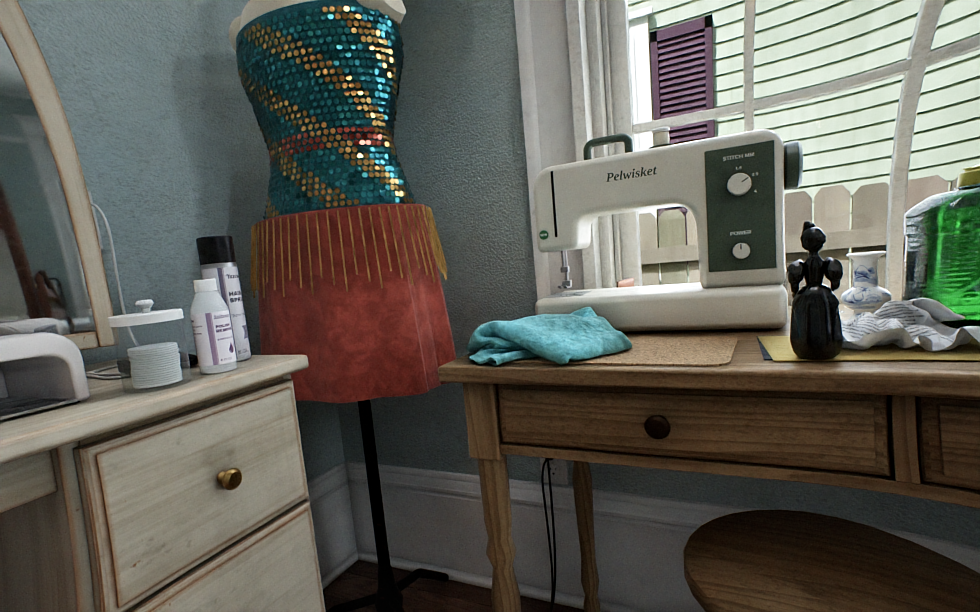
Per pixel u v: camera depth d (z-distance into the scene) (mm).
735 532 774
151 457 651
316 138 1024
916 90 988
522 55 1193
